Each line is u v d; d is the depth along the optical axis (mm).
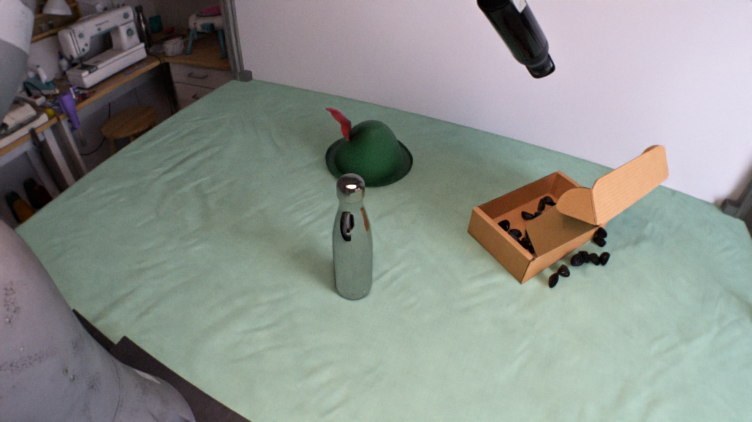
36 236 810
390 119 1246
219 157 1071
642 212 941
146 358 564
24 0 220
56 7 1445
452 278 775
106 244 807
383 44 1176
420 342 667
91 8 1782
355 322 695
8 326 200
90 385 292
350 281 684
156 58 1794
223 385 589
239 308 706
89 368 293
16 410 210
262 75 1452
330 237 852
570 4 876
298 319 695
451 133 1193
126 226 854
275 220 886
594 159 1101
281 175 1013
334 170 1027
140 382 428
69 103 1343
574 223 614
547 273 786
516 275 768
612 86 951
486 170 1053
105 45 1958
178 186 971
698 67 804
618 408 557
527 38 624
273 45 1345
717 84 802
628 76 914
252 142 1131
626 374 604
